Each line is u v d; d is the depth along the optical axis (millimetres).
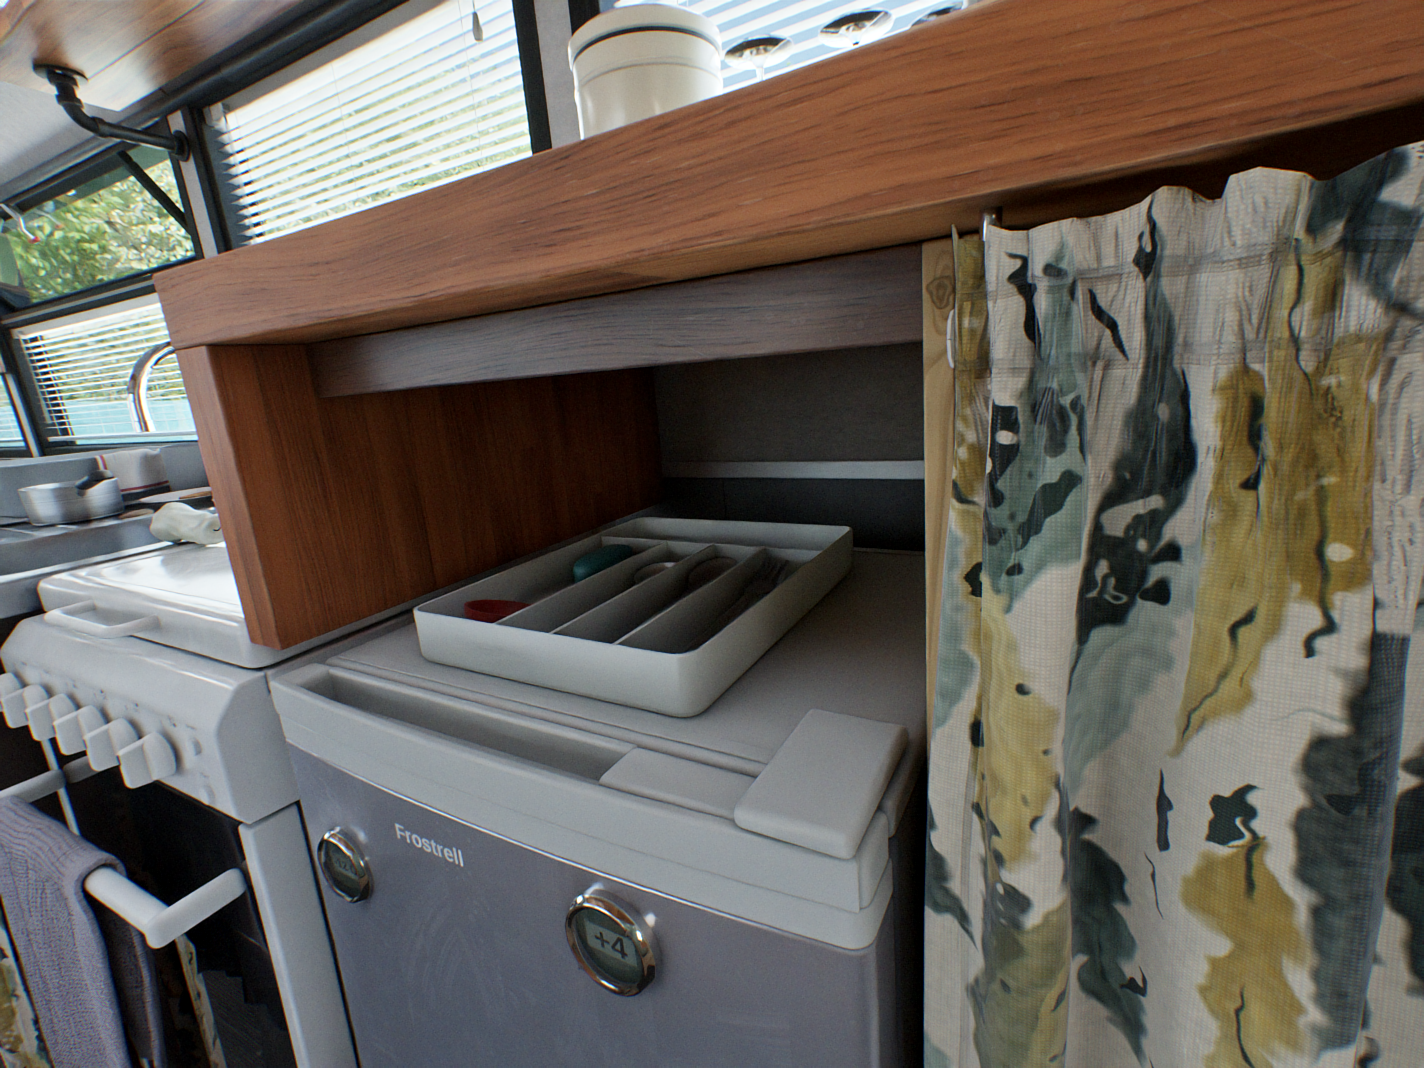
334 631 652
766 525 725
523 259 326
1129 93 198
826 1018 317
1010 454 236
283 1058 682
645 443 984
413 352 492
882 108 231
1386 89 175
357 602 606
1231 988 237
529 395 779
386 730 439
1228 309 201
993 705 251
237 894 618
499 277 336
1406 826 224
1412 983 237
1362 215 180
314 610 572
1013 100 212
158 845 728
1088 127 205
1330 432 191
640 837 342
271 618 544
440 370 482
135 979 716
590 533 980
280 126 1334
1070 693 255
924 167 229
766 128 253
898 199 236
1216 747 221
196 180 1467
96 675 689
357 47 1161
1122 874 280
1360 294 183
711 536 764
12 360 2226
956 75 218
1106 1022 303
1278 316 192
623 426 937
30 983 797
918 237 295
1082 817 280
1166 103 195
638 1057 385
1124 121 200
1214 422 208
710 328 366
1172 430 224
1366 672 188
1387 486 189
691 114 266
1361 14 174
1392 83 174
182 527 939
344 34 1171
